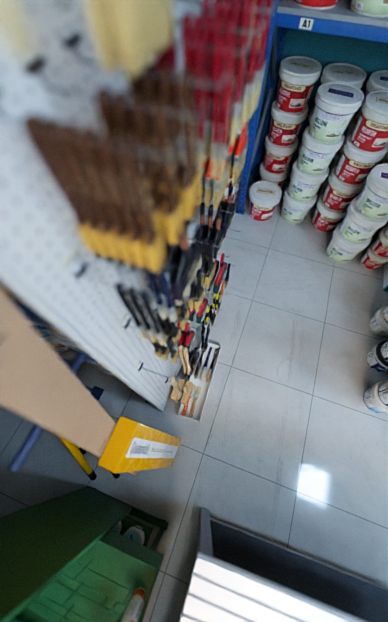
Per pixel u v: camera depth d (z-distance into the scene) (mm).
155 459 1214
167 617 1284
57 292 431
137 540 1252
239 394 1776
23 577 639
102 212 335
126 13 222
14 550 722
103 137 241
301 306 2097
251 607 741
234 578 768
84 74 352
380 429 1686
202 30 400
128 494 1511
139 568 990
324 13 1322
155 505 1489
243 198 2413
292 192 2256
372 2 1259
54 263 405
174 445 1496
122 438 887
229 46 340
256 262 2295
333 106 1628
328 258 2325
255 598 749
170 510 1479
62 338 1150
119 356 747
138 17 233
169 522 1454
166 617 1284
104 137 241
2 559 671
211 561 794
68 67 327
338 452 1622
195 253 690
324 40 1832
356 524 1460
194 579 766
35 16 274
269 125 2397
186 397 1562
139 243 358
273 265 2282
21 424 1675
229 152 832
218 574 772
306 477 1560
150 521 1415
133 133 313
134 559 1002
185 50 355
